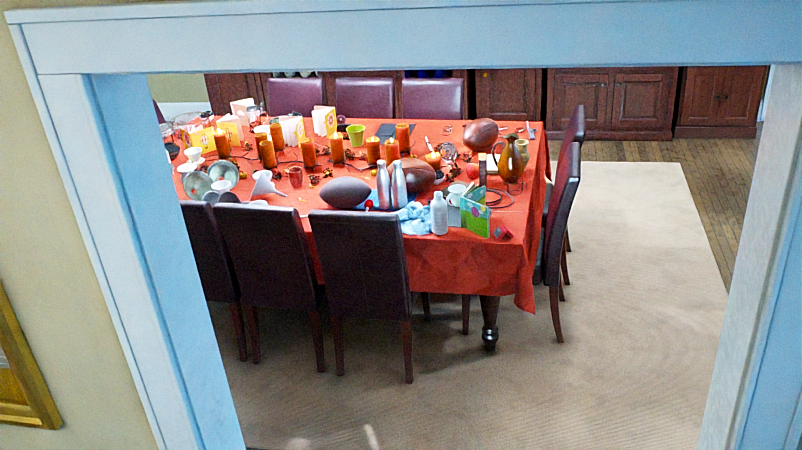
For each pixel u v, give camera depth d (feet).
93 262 4.268
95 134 3.777
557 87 18.561
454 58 3.179
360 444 10.232
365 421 10.626
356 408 10.883
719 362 4.272
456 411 10.658
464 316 12.045
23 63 3.633
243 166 13.311
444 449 10.024
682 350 11.438
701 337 11.679
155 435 5.030
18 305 4.716
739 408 3.908
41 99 3.726
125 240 4.144
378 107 15.096
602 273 13.537
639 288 13.017
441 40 3.148
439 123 14.434
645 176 16.959
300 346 12.323
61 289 4.551
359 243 10.063
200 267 11.330
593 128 18.972
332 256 10.370
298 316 13.103
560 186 10.621
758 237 3.591
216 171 12.570
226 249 11.130
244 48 3.359
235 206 10.263
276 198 12.006
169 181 4.460
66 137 3.843
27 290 4.622
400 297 10.566
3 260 4.521
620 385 10.857
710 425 4.434
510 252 10.173
